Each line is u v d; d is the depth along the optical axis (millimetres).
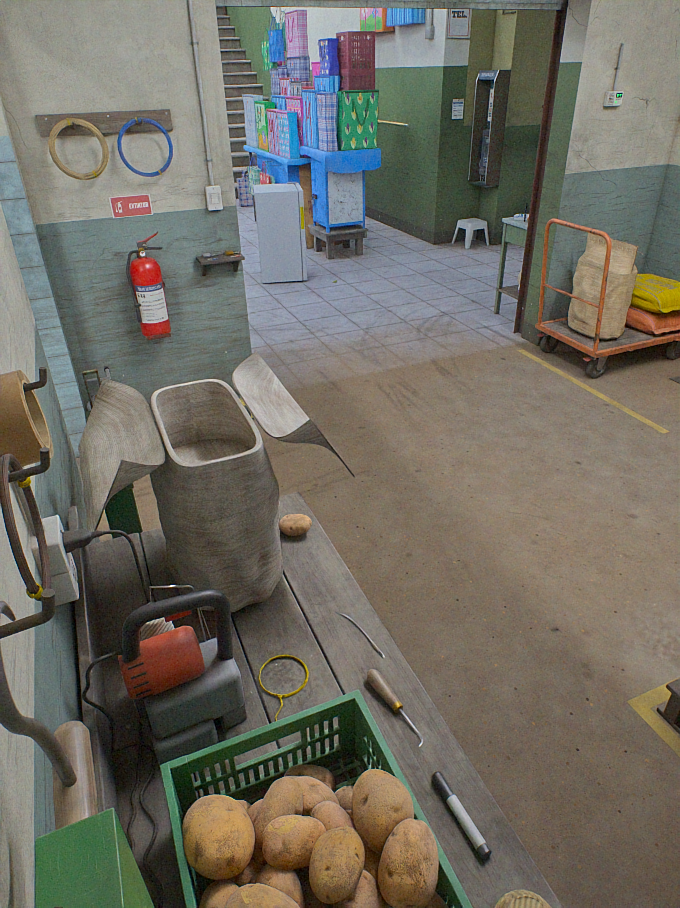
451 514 2928
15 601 733
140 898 424
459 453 3389
